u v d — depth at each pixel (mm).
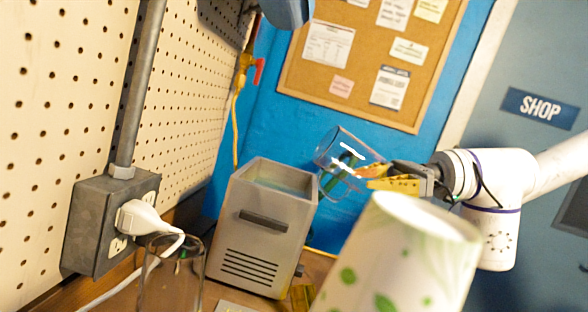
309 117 1246
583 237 1301
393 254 132
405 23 1145
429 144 1221
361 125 1232
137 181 365
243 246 562
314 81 1212
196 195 770
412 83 1180
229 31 622
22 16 212
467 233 154
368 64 1183
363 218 153
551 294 1354
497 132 1262
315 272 744
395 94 1191
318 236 1325
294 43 1188
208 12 499
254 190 542
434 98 1190
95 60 292
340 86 1204
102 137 338
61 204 308
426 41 1151
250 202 546
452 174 545
